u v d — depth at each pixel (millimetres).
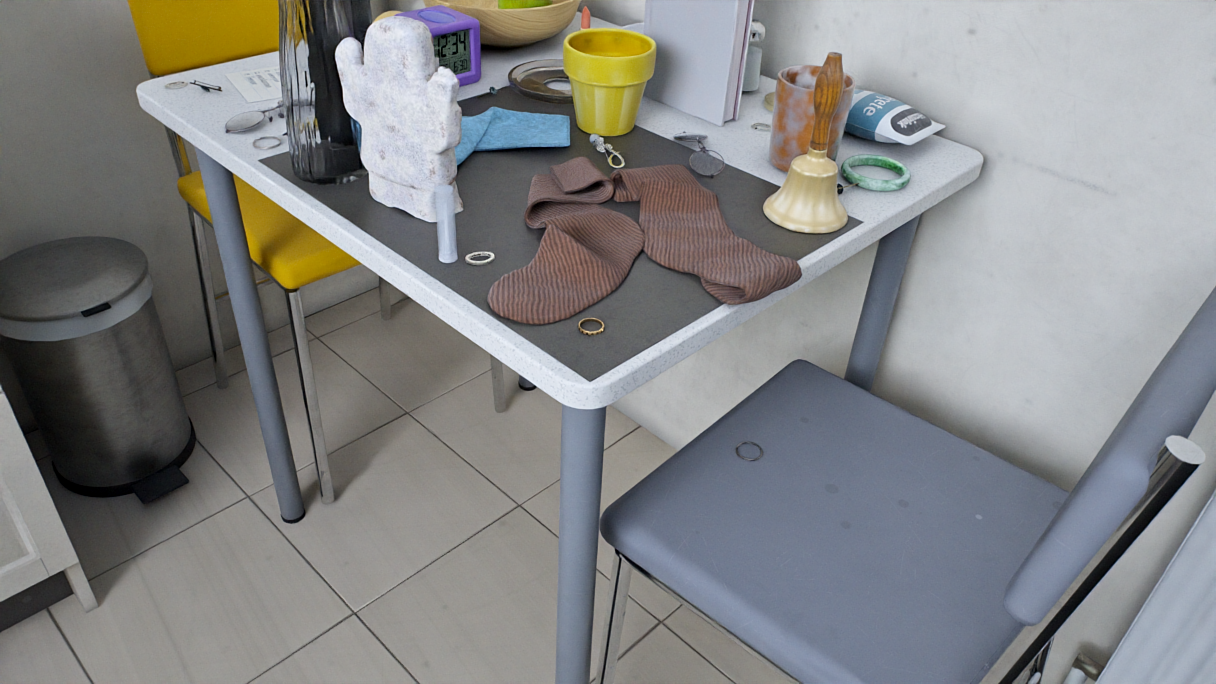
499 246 824
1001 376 1166
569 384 672
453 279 777
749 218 887
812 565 881
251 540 1500
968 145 1076
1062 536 579
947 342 1203
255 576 1441
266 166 939
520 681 1310
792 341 1400
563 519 840
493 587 1443
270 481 1610
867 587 862
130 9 1348
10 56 1396
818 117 834
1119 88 937
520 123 1033
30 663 1302
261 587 1425
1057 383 1115
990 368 1173
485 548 1506
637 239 834
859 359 1194
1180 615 1012
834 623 827
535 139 993
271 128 1016
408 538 1517
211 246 1780
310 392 1425
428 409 1784
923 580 871
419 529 1534
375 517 1551
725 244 827
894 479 982
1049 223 1044
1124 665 1095
